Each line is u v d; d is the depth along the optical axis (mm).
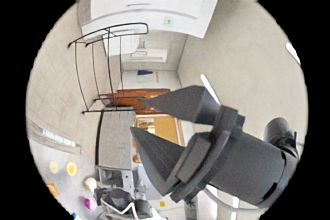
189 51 2474
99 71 1506
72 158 187
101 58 1453
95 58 1208
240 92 985
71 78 670
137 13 617
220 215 618
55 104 406
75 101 839
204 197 879
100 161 1173
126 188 983
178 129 2499
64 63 428
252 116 788
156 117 2518
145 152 66
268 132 54
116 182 1190
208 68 1705
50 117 311
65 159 138
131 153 1436
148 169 58
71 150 616
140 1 412
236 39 748
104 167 1131
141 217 119
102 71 1648
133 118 1974
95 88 1447
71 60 553
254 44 477
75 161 201
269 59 349
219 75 1404
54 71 284
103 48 1396
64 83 538
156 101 65
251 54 609
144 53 4652
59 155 110
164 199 1406
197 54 2044
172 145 96
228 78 1192
